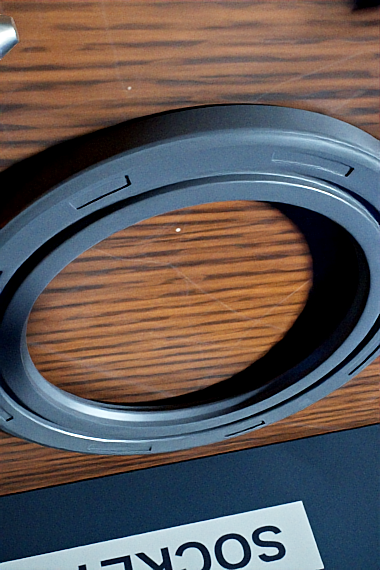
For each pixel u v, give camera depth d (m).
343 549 0.185
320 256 0.150
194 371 0.169
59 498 0.189
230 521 0.187
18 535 0.183
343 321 0.159
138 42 0.107
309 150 0.119
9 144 0.114
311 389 0.172
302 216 0.140
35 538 0.183
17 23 0.101
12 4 0.099
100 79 0.110
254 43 0.111
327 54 0.115
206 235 0.138
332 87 0.120
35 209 0.116
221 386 0.176
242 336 0.163
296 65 0.116
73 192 0.115
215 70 0.113
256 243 0.143
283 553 0.183
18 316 0.132
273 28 0.110
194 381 0.172
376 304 0.153
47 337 0.149
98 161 0.113
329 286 0.157
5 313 0.131
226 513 0.189
